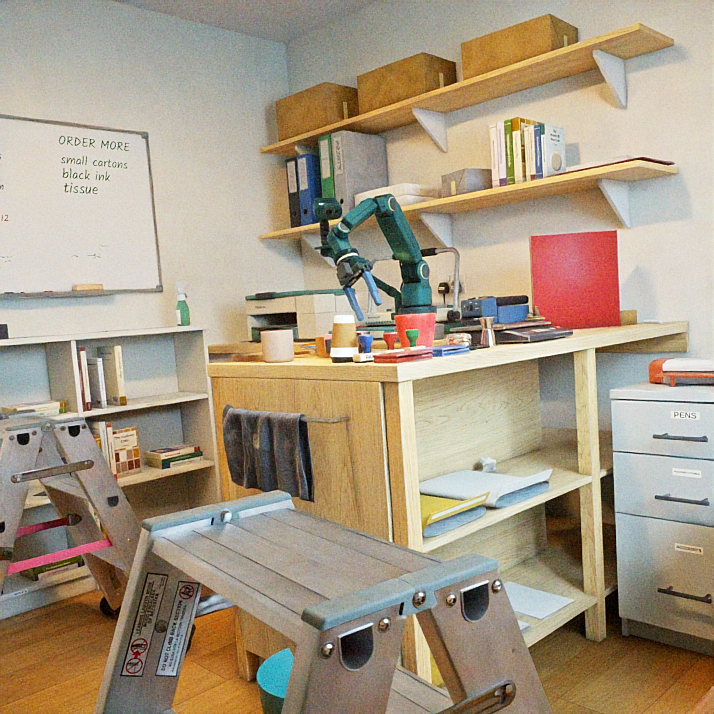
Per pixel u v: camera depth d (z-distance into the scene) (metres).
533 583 2.283
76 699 2.043
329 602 0.633
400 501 1.574
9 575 2.855
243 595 0.721
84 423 2.086
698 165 2.460
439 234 3.139
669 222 2.549
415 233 3.350
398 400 1.543
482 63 2.714
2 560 1.950
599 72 2.660
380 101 3.086
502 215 3.017
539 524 2.547
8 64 2.868
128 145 3.209
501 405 2.376
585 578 2.170
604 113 2.665
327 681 0.605
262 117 3.717
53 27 2.985
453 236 3.203
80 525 2.484
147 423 3.285
